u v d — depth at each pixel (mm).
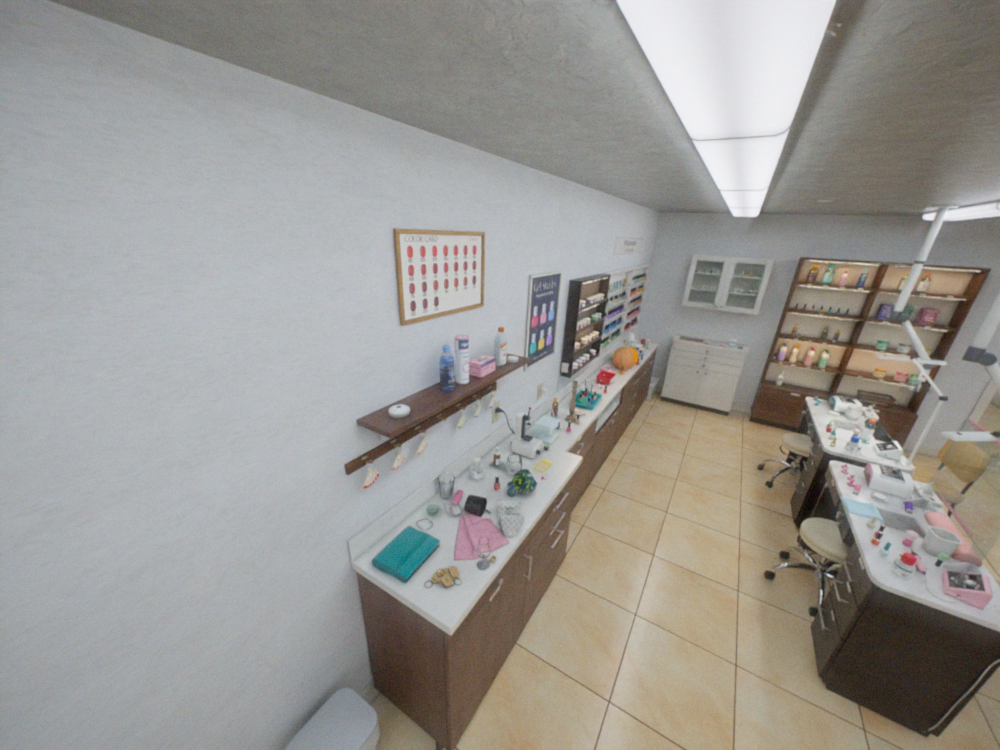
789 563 2450
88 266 694
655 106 942
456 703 1464
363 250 1186
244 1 570
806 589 2474
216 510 987
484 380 1706
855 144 1205
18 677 741
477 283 1735
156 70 711
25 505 696
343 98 991
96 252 699
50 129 623
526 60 723
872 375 4085
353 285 1184
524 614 1987
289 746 1307
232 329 921
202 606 1014
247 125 852
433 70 789
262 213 919
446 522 1657
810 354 4278
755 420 4723
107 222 702
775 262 4309
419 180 1313
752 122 839
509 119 1109
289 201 965
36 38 591
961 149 1205
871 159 1398
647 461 3808
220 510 996
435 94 930
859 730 1764
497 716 1754
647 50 547
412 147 1255
